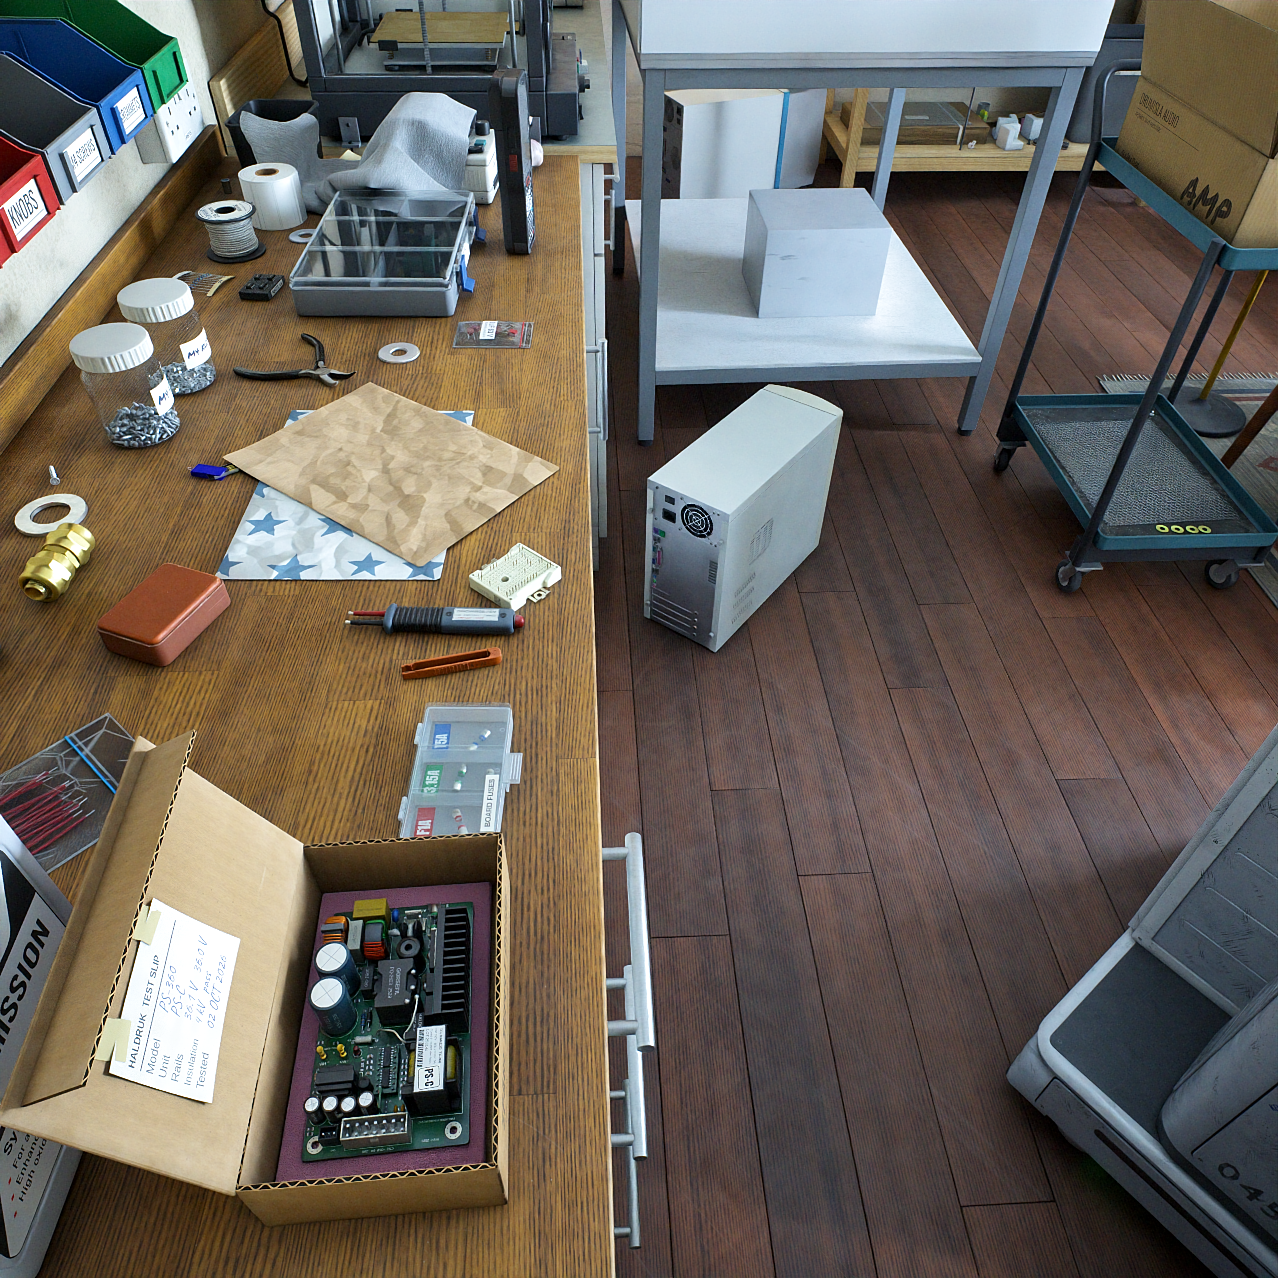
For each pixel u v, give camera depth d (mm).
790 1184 1267
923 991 1461
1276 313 3143
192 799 465
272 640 714
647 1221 1234
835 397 2719
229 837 477
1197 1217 1117
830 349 2440
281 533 803
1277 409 2234
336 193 1271
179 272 1169
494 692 679
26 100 754
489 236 1261
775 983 1466
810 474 1982
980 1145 1305
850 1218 1239
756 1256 1207
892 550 2227
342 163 1416
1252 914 1160
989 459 2504
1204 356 2924
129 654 694
